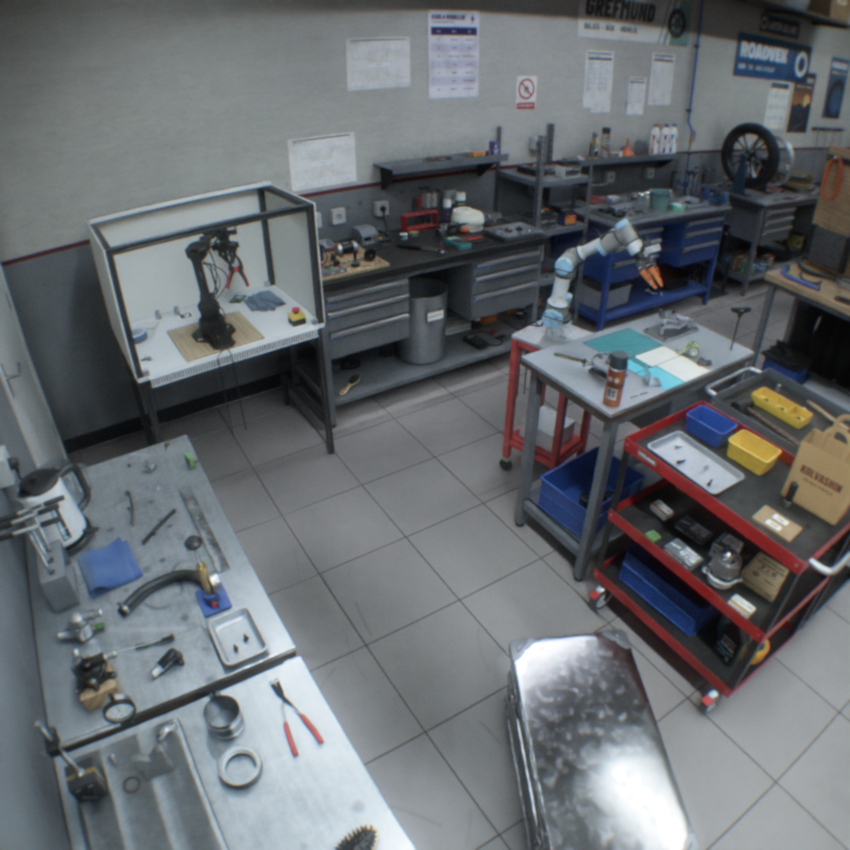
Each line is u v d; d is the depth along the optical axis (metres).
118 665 1.317
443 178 3.918
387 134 3.562
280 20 2.904
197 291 3.228
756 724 2.017
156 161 2.961
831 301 3.075
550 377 2.349
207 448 3.508
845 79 5.789
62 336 3.134
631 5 3.931
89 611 1.356
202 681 1.294
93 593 1.490
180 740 1.127
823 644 2.277
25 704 1.102
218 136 3.065
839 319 3.627
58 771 1.088
